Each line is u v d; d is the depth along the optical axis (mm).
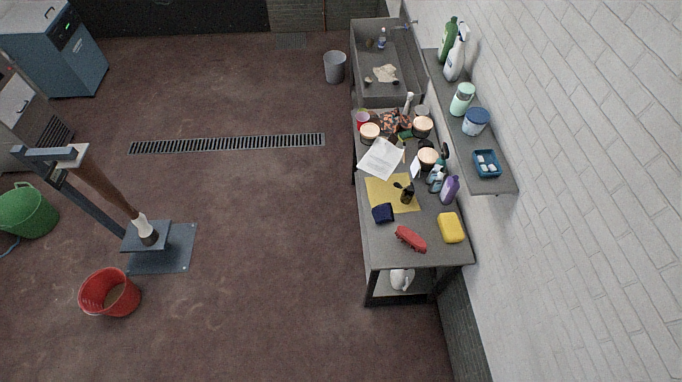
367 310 2445
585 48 973
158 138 3421
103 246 2745
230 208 2943
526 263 1322
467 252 1764
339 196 3008
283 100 3735
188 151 3314
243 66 4087
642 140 813
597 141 947
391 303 2433
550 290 1185
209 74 4003
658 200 782
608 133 909
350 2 4228
